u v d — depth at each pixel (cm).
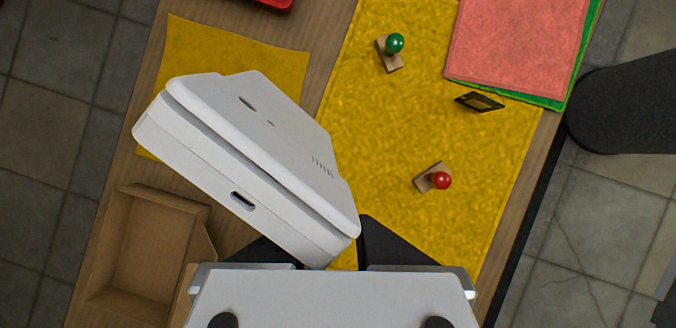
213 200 57.9
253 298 6.9
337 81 55.3
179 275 52.1
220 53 56.6
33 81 152.9
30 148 154.4
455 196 55.0
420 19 54.1
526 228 142.5
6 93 153.9
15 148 154.9
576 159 140.3
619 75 115.7
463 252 55.3
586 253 141.8
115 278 59.3
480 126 54.2
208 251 41.6
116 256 58.1
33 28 151.8
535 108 53.6
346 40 54.9
